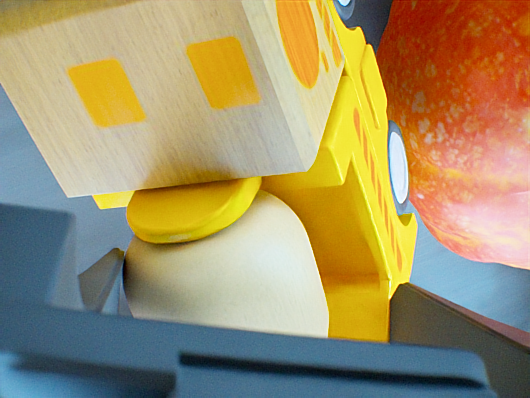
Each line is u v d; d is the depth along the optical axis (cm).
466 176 25.6
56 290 6.6
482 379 6.6
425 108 24.8
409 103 25.3
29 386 6.6
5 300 6.1
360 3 29.9
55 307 6.2
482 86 23.2
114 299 15.3
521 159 24.2
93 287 13.2
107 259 16.2
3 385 6.6
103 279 14.0
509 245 27.5
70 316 6.2
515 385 13.0
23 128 29.7
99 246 34.6
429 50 24.2
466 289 43.8
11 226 6.8
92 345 6.0
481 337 14.5
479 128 23.9
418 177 27.1
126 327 6.2
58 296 6.8
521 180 24.9
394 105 26.2
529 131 23.5
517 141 23.8
